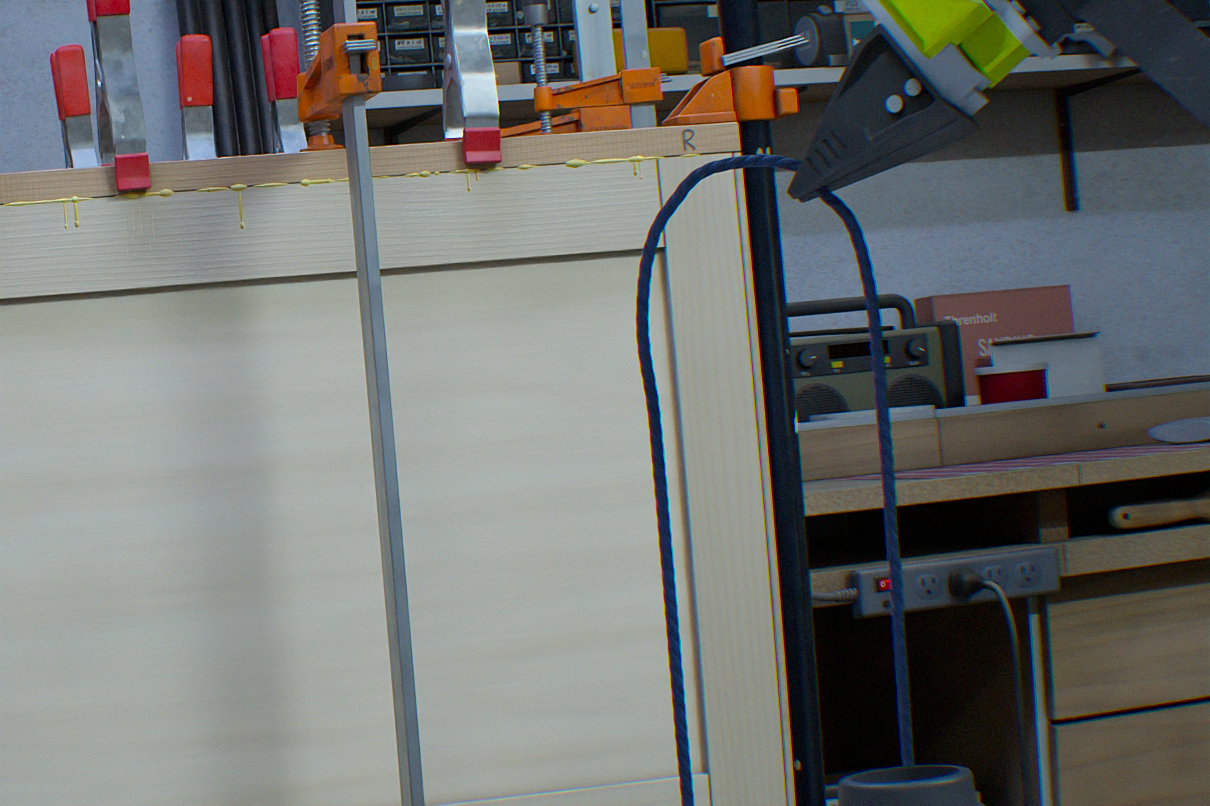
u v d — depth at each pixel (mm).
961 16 899
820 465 3681
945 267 4171
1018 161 4207
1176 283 4252
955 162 4184
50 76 3909
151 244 1890
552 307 1934
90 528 1880
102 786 1872
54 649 1873
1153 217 4250
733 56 1963
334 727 1897
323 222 1908
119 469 1885
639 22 2272
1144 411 3787
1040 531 3460
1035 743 3494
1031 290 4098
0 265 1875
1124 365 4225
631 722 1926
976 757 3646
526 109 3906
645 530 1935
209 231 1896
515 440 1925
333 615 1901
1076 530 3641
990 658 3597
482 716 1912
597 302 1938
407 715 1788
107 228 1887
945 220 4175
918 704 3799
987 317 4076
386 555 1806
